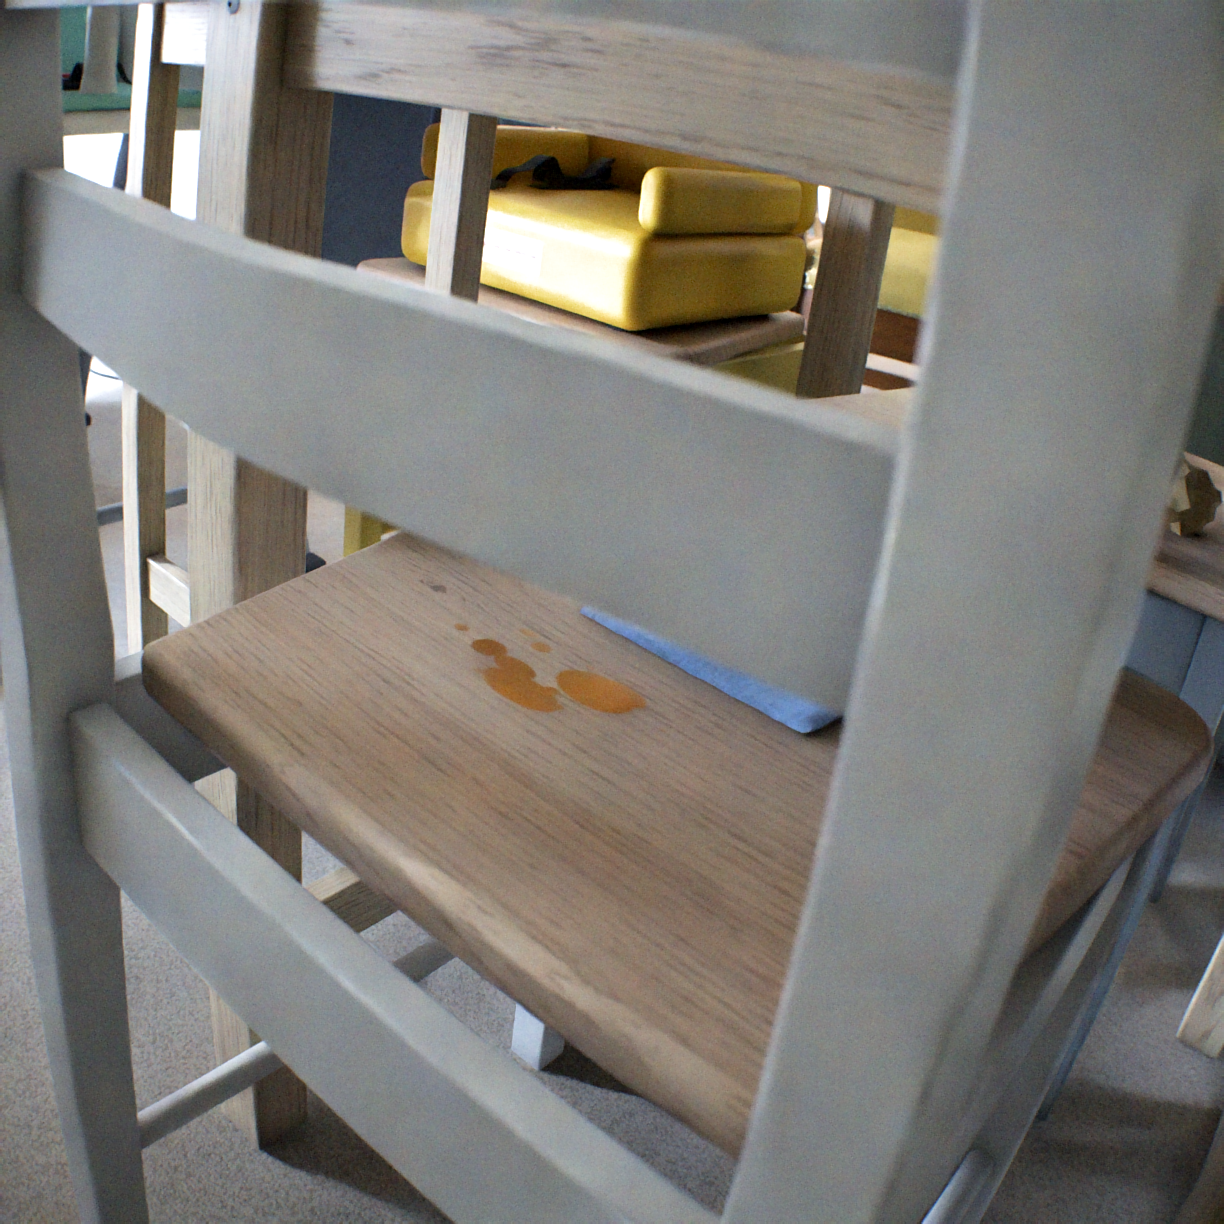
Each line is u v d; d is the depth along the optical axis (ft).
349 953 1.085
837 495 0.555
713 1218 0.868
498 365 0.642
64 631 1.318
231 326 0.758
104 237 0.898
